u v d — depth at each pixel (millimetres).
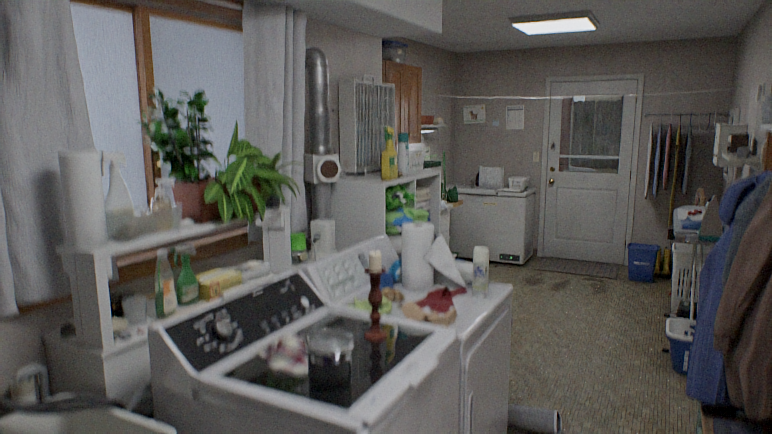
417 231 2376
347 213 2946
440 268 2421
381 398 1417
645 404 3251
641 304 4985
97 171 1631
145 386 1616
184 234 1874
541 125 6467
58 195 1723
